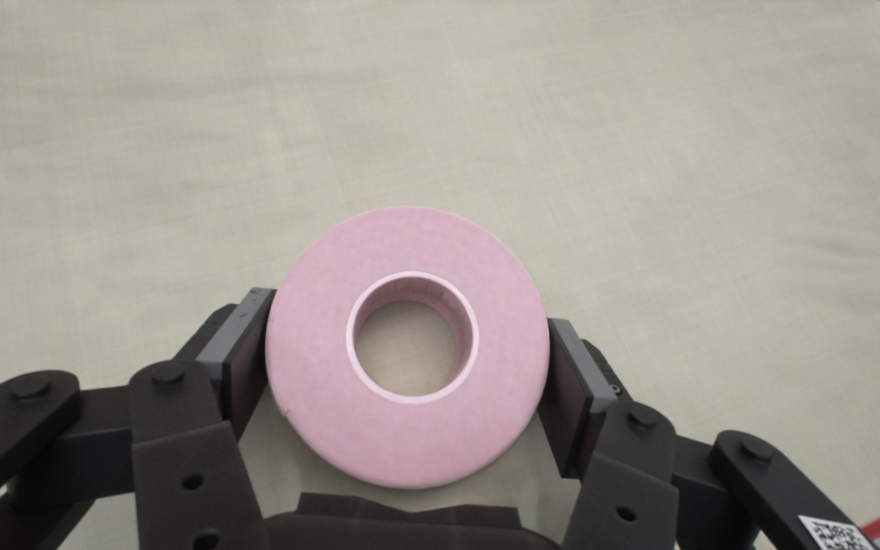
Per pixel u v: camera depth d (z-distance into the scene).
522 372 0.113
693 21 0.193
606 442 0.080
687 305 0.152
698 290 0.154
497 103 0.168
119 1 0.163
